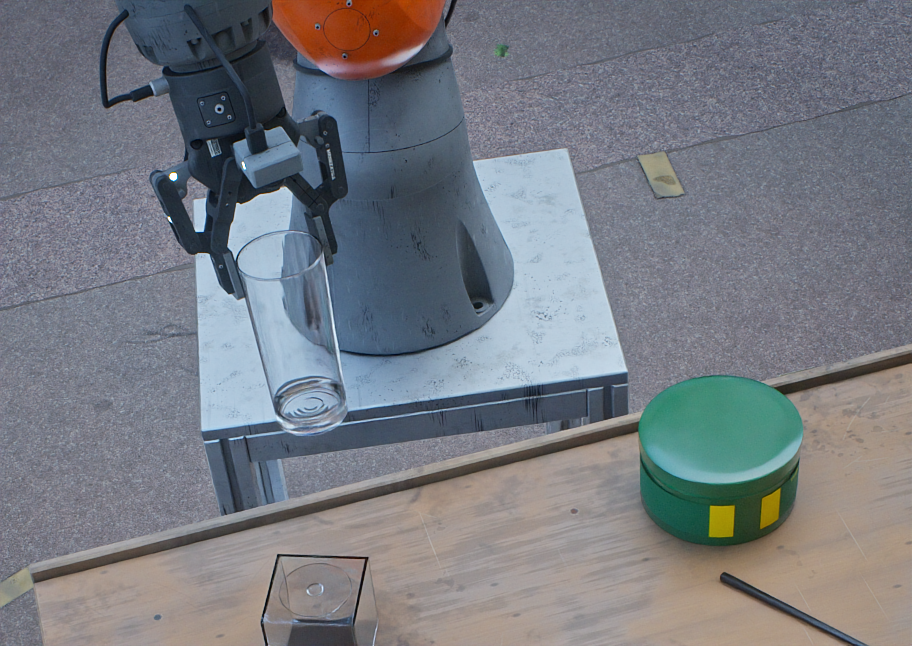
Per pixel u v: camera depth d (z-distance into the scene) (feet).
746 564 5.194
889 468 5.387
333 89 5.695
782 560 5.191
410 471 5.515
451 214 5.861
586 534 5.330
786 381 5.618
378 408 5.894
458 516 5.428
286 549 5.407
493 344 6.028
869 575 5.123
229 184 4.302
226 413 5.931
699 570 5.196
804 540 5.233
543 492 5.459
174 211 4.302
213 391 6.008
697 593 5.140
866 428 5.506
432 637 5.128
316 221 4.435
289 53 11.368
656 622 5.085
